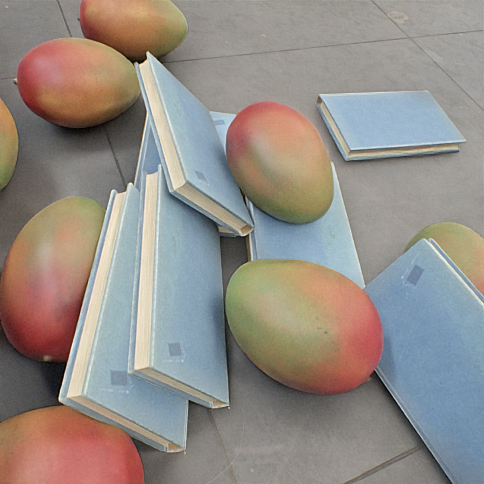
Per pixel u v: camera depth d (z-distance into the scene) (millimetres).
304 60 737
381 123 635
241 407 397
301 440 389
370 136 614
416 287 399
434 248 404
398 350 411
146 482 352
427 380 393
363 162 613
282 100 665
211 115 588
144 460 361
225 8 794
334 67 739
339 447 391
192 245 412
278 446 383
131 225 365
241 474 366
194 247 415
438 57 812
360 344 356
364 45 795
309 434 393
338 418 405
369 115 642
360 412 411
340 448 390
